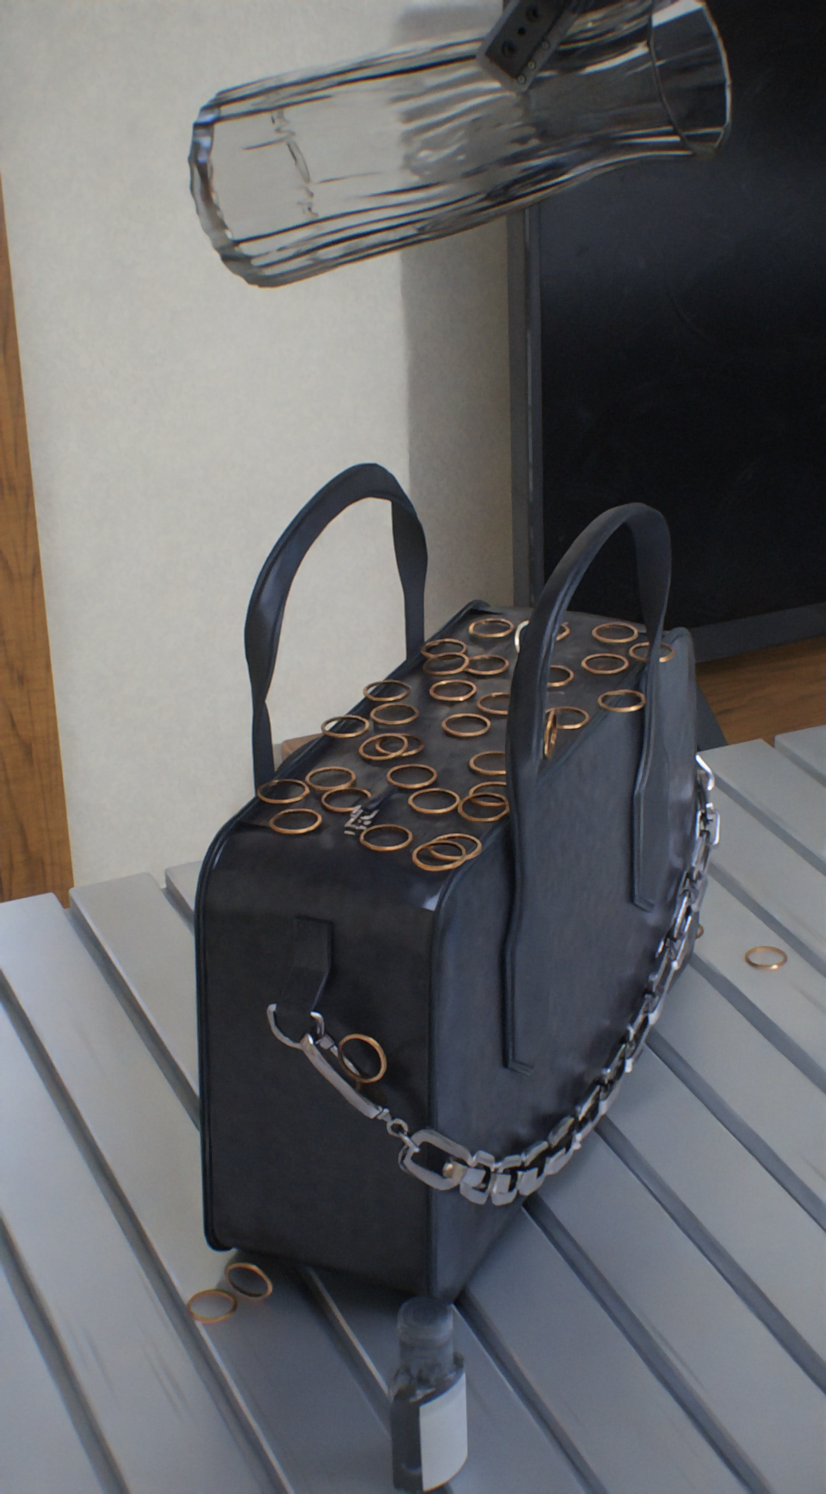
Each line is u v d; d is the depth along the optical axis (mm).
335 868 1008
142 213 1974
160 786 2177
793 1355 1049
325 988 1015
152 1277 1112
